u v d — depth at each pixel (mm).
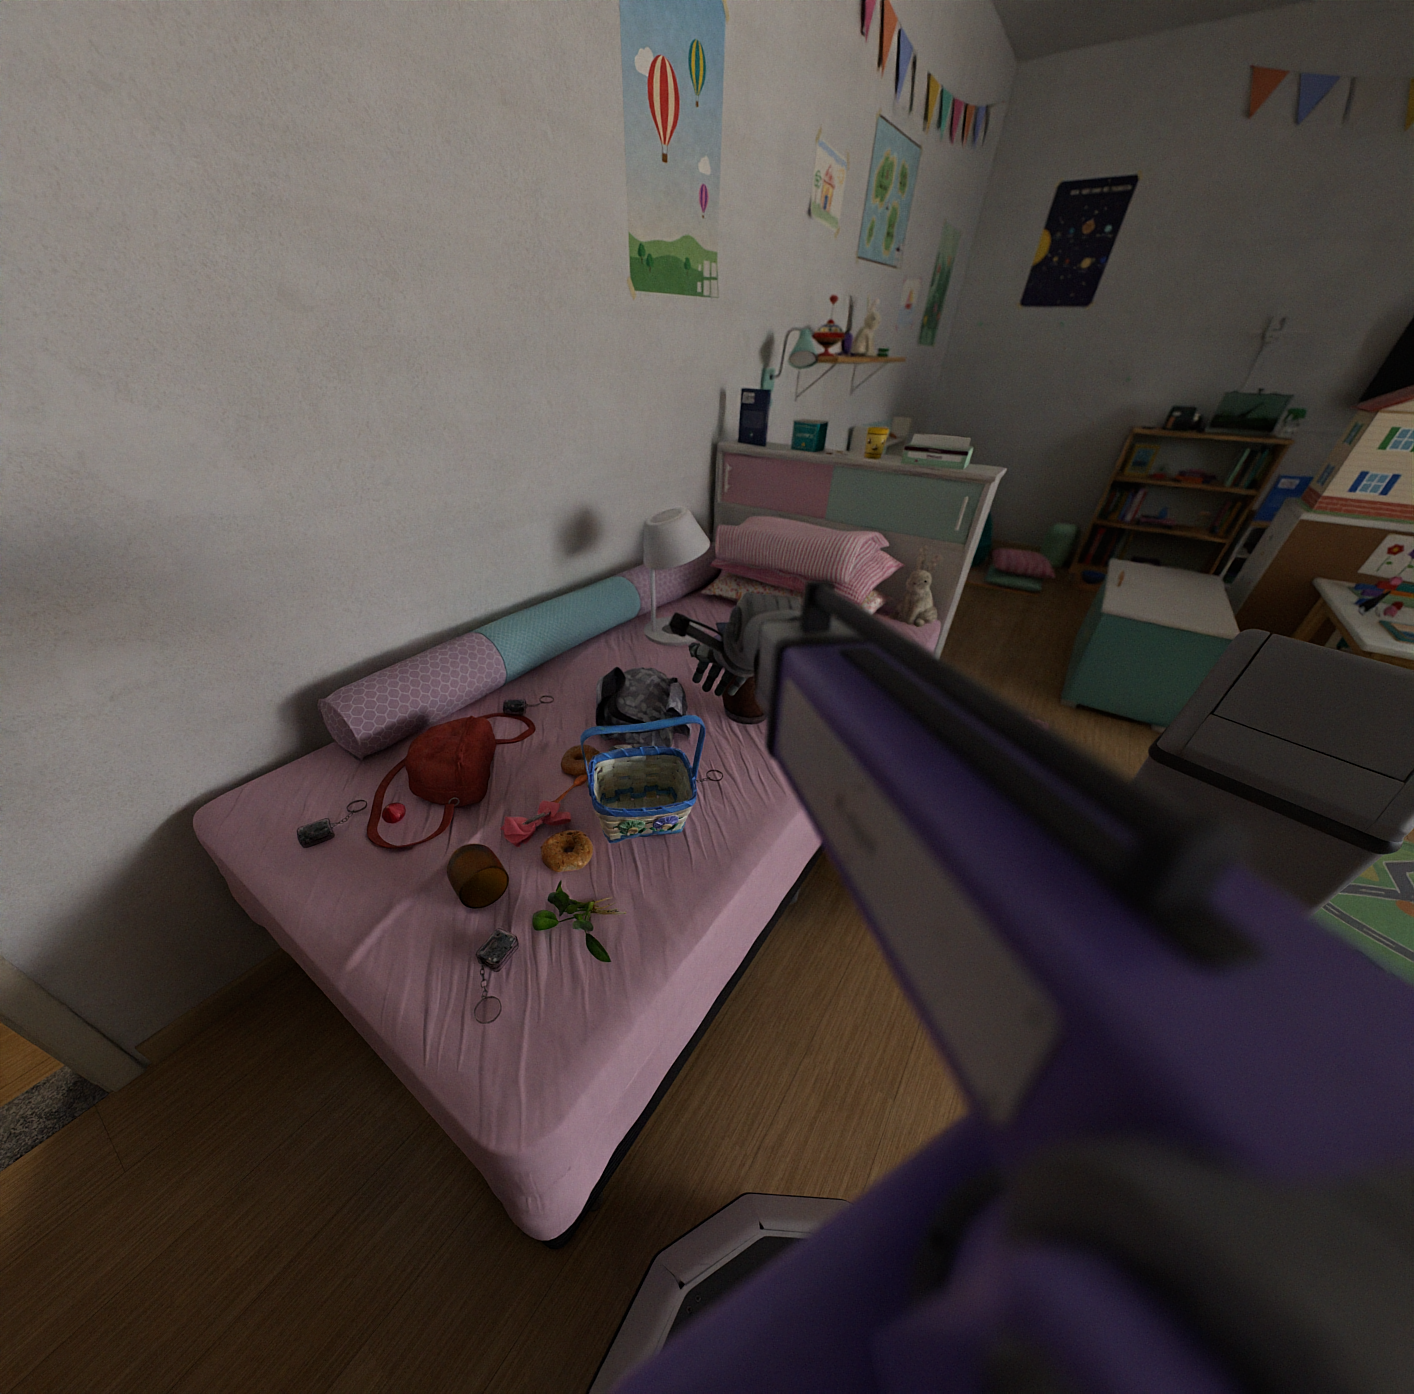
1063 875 177
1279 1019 133
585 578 1729
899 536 1788
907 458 1687
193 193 785
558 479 1503
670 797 1048
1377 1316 82
